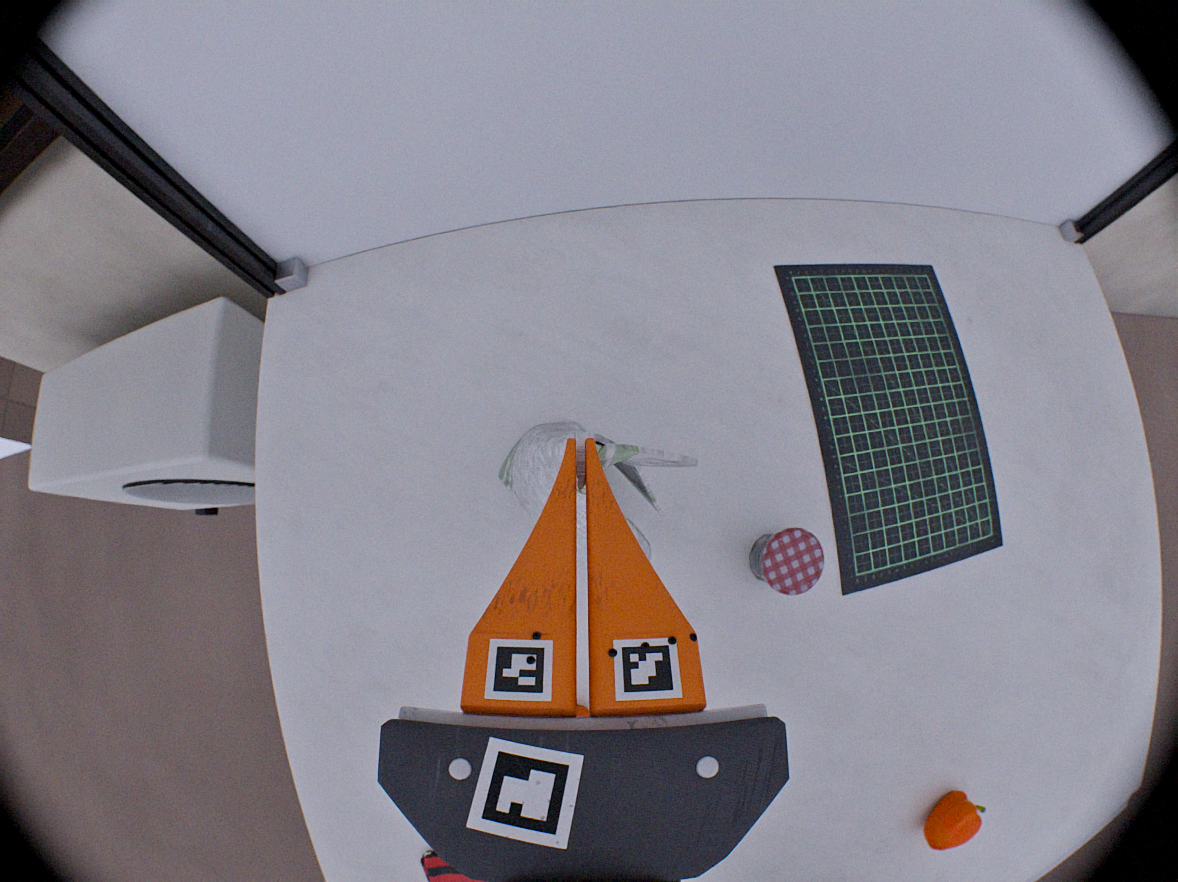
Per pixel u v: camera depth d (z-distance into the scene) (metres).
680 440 0.543
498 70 0.367
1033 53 0.250
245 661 1.292
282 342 0.605
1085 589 0.452
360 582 0.532
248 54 0.268
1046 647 0.444
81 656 1.312
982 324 0.549
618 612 0.130
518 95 0.403
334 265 0.624
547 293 0.590
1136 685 0.391
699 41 0.344
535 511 0.418
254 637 1.308
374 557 0.537
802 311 0.564
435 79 0.364
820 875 0.412
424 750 0.098
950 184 0.530
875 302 0.561
